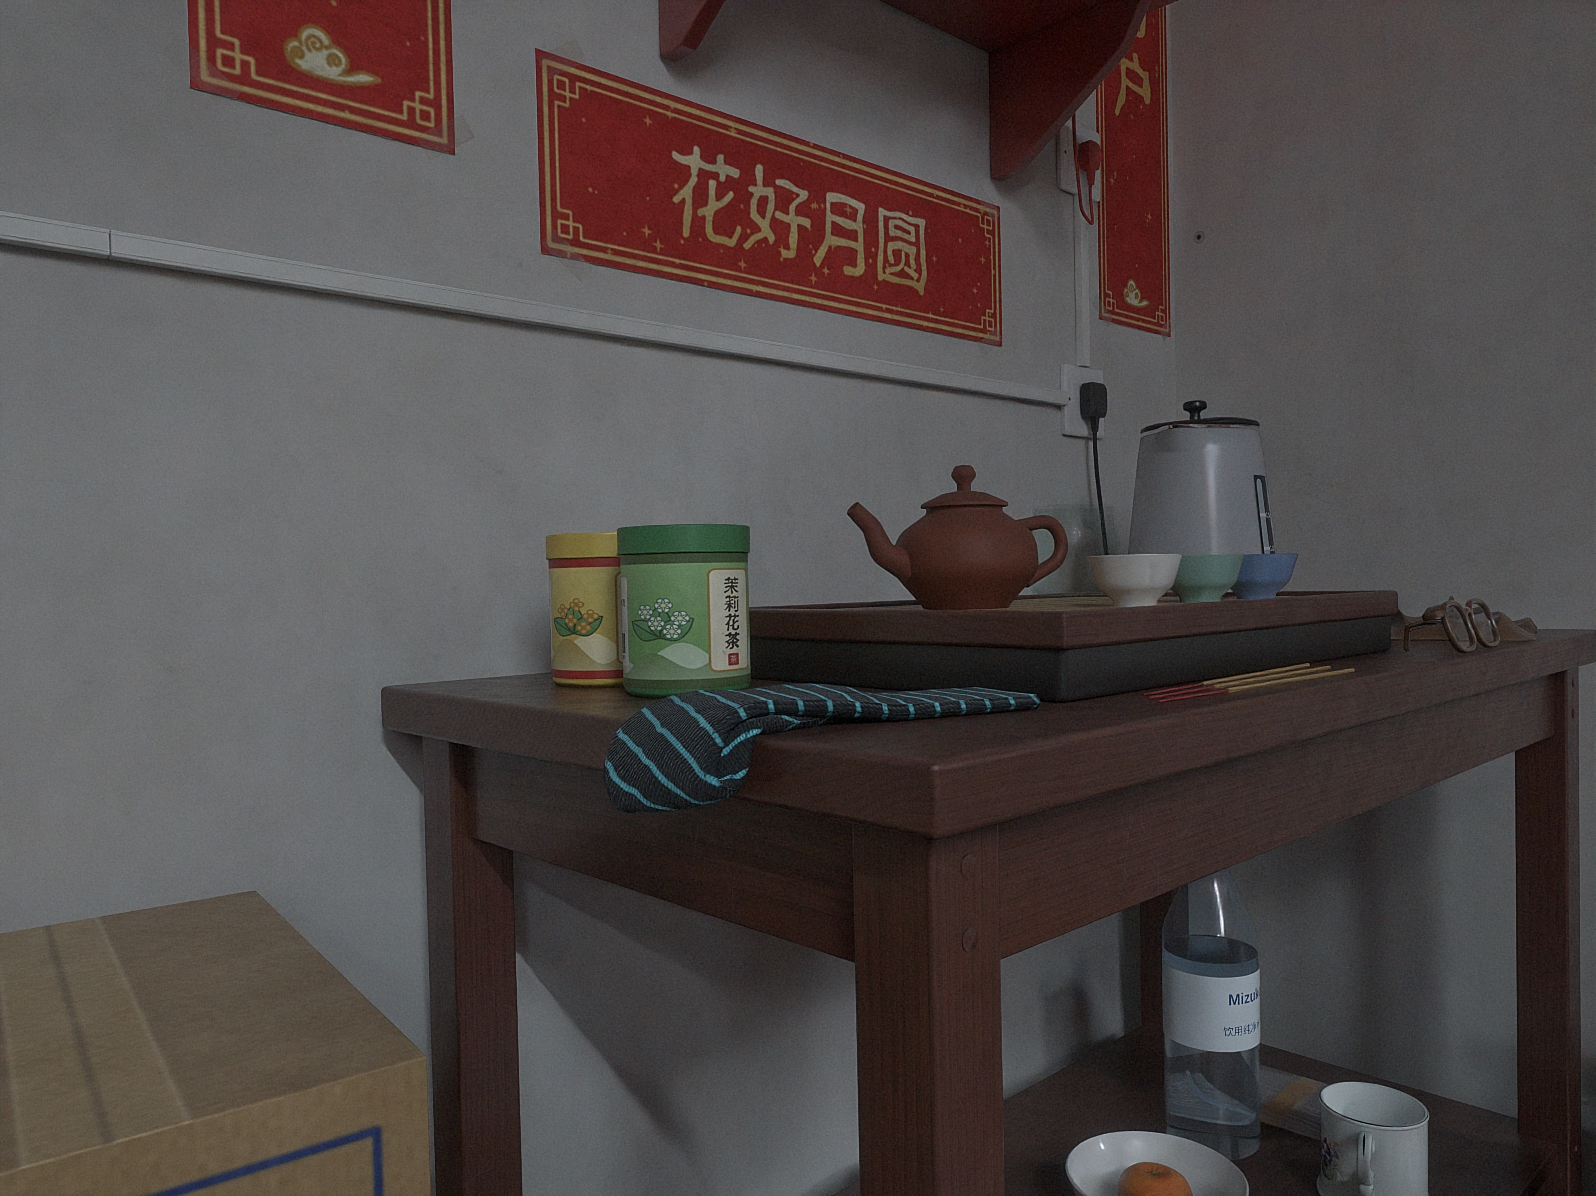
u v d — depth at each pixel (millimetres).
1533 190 1251
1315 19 1417
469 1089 754
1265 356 1477
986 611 616
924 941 445
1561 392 1238
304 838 768
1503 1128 1129
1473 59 1290
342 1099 432
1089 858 535
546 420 895
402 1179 446
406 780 817
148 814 704
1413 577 1354
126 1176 389
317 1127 426
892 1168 462
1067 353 1390
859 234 1136
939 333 1221
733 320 1026
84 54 680
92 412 683
